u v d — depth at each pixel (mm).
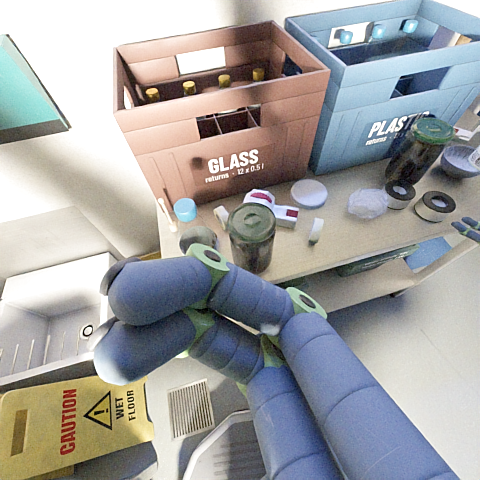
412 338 1228
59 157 781
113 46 595
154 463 971
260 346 77
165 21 584
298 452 54
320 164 630
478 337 1216
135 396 1062
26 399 690
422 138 514
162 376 1189
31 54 567
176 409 1109
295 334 69
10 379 928
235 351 72
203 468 805
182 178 541
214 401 1122
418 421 1048
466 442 1003
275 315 72
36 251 1099
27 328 1183
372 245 541
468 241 859
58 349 1253
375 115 548
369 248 537
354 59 721
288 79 430
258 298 72
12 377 931
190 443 1044
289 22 588
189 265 60
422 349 1199
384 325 1269
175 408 1113
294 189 624
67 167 816
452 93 557
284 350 71
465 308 1296
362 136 589
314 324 69
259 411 65
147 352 51
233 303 69
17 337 1118
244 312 71
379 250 537
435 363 1163
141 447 1044
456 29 584
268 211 417
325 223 580
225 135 486
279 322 73
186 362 1218
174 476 989
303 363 62
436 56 470
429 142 511
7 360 1043
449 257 946
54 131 679
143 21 573
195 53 653
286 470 53
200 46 591
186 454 1025
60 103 662
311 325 69
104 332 51
